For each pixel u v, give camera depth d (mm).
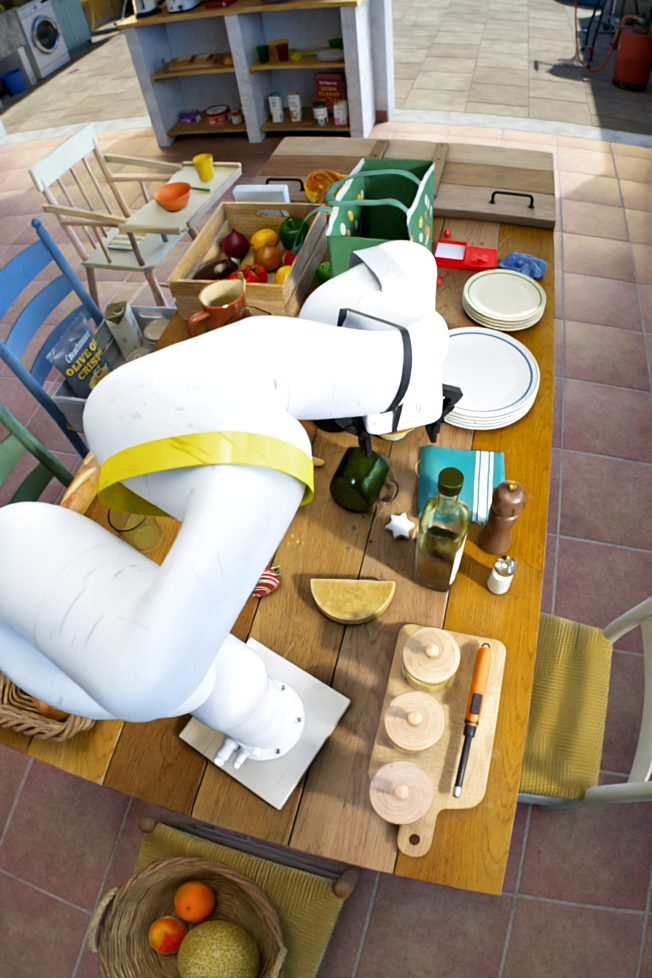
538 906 1239
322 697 836
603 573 1698
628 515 1794
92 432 319
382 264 519
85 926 1291
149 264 1843
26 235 3177
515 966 1168
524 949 1187
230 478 279
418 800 670
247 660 573
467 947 1207
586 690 1103
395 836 735
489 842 717
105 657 269
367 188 1261
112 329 1616
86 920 1299
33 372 1514
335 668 884
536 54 4201
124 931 845
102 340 1653
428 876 702
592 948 1164
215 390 306
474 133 3317
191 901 891
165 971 881
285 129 3366
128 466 295
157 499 310
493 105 3565
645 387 2073
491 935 1216
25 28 4743
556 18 4920
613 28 4694
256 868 985
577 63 4058
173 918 901
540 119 3412
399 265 519
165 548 1014
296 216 1406
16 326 1442
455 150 1651
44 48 5049
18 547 304
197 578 277
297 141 1773
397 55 4307
